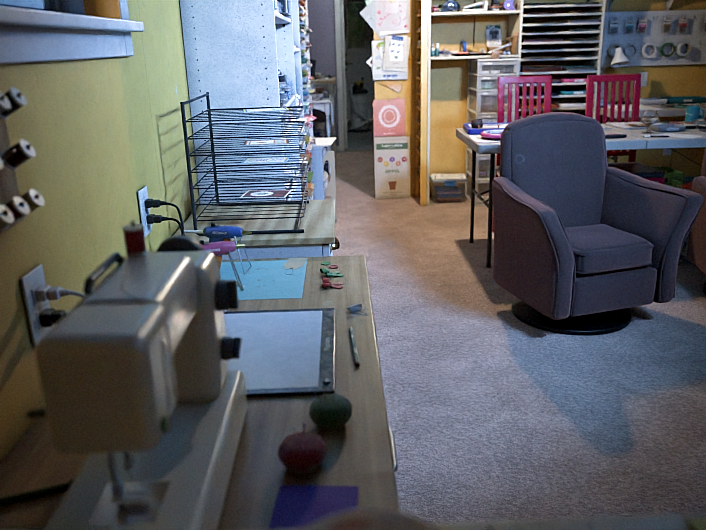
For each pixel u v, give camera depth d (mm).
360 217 5170
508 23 5398
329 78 7704
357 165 7370
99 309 670
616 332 3042
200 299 868
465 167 5763
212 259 918
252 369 1159
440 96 5570
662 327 3081
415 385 2622
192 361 892
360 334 1303
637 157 5774
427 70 5156
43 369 607
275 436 971
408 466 2123
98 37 1336
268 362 1183
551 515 1888
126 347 604
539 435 2270
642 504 1922
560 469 2088
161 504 712
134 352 606
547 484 2020
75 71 1246
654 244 2978
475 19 5387
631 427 2301
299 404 1055
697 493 1962
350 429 983
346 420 977
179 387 904
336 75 7998
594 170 3265
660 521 548
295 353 1214
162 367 659
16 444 969
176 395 703
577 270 2864
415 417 2399
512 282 3137
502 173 3168
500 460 2141
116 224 1444
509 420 2364
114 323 635
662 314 3224
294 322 1350
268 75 2163
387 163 5689
